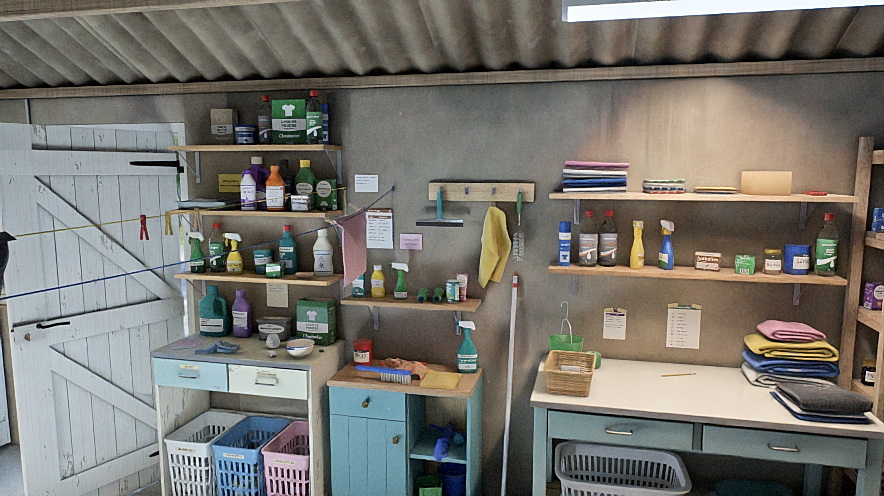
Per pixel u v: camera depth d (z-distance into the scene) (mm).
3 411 3942
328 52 3030
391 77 3081
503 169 3028
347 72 3208
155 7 2549
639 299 2952
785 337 2598
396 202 3182
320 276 3224
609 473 2918
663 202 2869
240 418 3512
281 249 3262
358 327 3326
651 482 3052
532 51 2804
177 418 3325
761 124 2728
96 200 3122
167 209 3453
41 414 2962
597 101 2881
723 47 2676
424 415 3264
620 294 2970
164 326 3492
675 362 2950
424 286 3205
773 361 2591
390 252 3226
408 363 3064
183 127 3431
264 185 3271
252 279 3178
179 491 3234
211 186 3430
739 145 2760
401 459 2979
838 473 2794
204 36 2968
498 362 3162
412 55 2991
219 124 3267
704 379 2722
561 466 2864
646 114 2837
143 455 3423
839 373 2544
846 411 2234
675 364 2932
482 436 3235
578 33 2680
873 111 2619
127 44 3142
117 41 3100
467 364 3085
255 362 2988
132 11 2621
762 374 2621
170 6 2533
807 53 2653
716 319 2880
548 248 3025
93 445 3203
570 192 2715
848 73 2623
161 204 3420
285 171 3218
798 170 2717
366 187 3206
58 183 2965
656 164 2855
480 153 3045
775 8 2026
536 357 3111
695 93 2776
